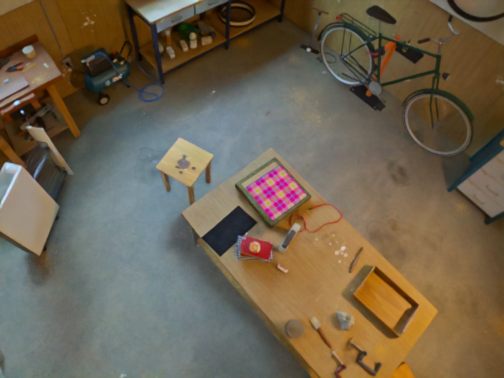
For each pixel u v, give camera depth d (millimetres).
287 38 4304
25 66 2695
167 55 3815
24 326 2305
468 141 2627
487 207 2768
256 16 4288
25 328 2297
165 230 2818
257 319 2420
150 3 3187
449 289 2528
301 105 3650
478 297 2484
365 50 3781
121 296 2487
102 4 3191
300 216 2214
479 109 2975
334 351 1730
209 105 3617
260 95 3716
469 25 2666
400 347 1744
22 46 2877
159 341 2308
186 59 3781
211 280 2588
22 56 2769
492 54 2626
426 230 2836
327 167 3209
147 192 3017
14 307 2379
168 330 2357
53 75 2632
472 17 2539
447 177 3159
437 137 3449
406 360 2231
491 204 2718
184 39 3984
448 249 2729
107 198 2968
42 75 2632
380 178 3146
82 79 3657
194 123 3474
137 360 2223
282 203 2227
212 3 3397
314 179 3131
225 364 2230
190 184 2579
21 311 2366
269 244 2031
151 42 3990
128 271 2604
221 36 4029
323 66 4020
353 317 1829
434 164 3247
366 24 3574
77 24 3153
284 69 3965
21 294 2441
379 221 2891
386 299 1899
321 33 3444
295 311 1874
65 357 2203
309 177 3143
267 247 2020
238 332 2363
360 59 3915
